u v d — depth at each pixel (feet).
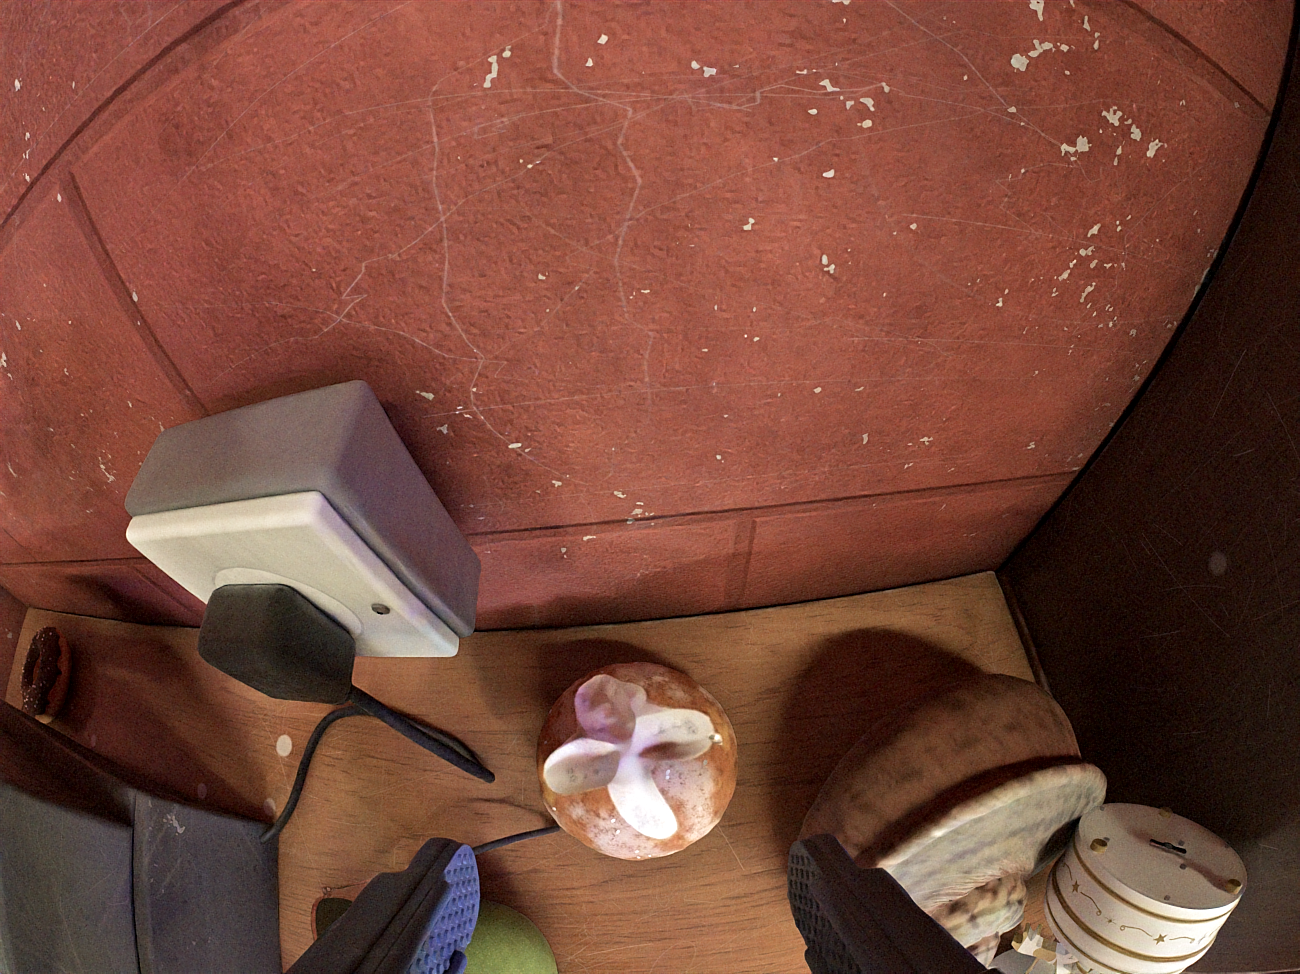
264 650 0.291
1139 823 0.409
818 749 0.775
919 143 0.311
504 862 0.653
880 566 0.888
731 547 0.764
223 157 0.223
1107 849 0.369
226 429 0.314
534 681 0.854
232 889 0.432
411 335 0.404
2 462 0.317
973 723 0.502
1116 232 0.361
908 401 0.547
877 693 0.830
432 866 0.277
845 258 0.396
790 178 0.336
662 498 0.644
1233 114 0.211
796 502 0.686
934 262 0.401
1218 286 0.370
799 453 0.602
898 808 0.465
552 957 0.501
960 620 0.905
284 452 0.294
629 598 0.869
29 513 0.436
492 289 0.384
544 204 0.333
